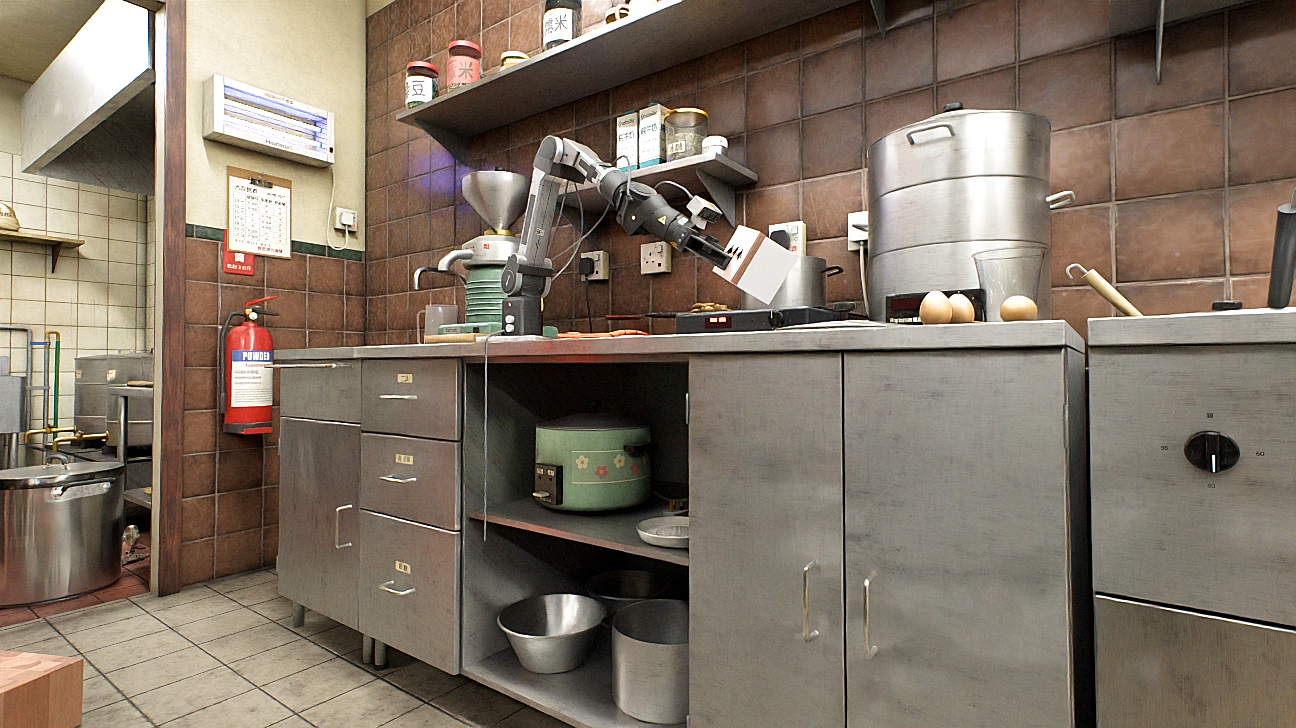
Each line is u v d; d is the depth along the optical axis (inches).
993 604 30.04
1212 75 43.59
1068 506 28.92
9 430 140.10
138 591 87.15
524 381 60.90
